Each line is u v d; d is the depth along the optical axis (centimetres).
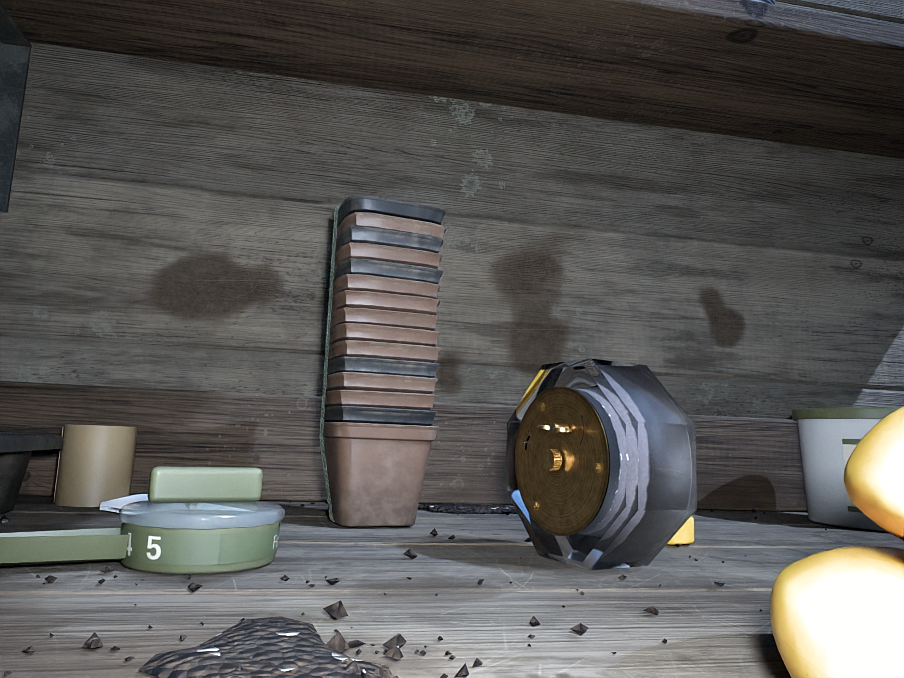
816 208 75.7
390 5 53.9
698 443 65.3
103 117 62.0
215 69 64.7
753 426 66.7
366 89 67.4
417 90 67.0
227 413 57.3
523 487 35.9
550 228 69.1
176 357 60.3
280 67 63.8
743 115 69.5
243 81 65.1
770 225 74.2
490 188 68.4
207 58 62.7
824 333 73.6
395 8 54.3
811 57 58.7
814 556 16.8
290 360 62.2
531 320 67.3
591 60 60.6
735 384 70.7
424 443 44.6
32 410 54.5
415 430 44.0
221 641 18.3
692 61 60.1
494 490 60.8
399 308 44.9
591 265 69.4
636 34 56.4
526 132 70.1
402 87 66.6
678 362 69.7
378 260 45.2
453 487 60.1
